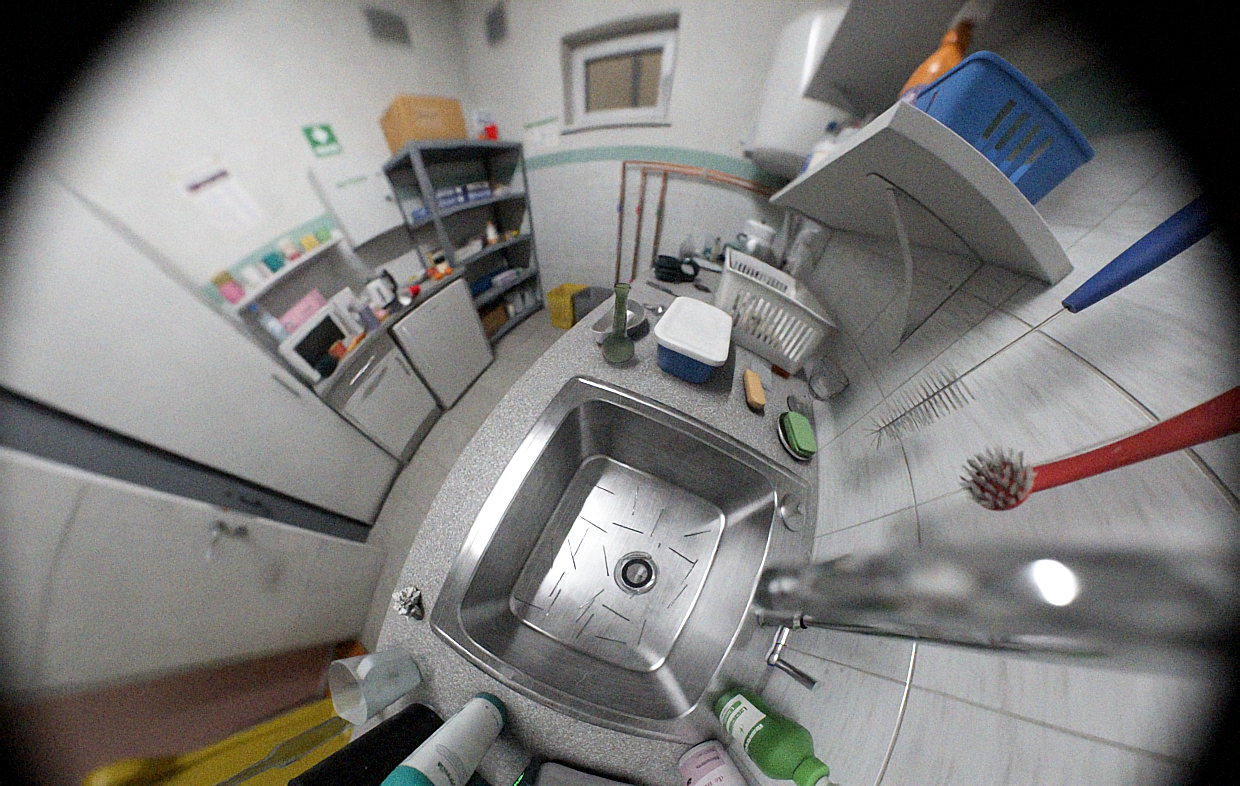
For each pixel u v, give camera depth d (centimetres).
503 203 90.6
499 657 22.9
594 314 49.4
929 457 9.3
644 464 49.3
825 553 24.8
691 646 31.9
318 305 33.5
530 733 17.3
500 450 34.3
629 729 18.1
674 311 37.7
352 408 69.5
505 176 66.6
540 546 45.4
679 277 65.9
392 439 106.2
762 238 59.0
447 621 23.6
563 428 37.5
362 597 81.4
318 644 43.6
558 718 18.9
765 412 39.0
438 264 77.0
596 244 121.7
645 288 58.0
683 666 29.5
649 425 38.5
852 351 25.6
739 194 50.4
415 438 132.0
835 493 27.3
